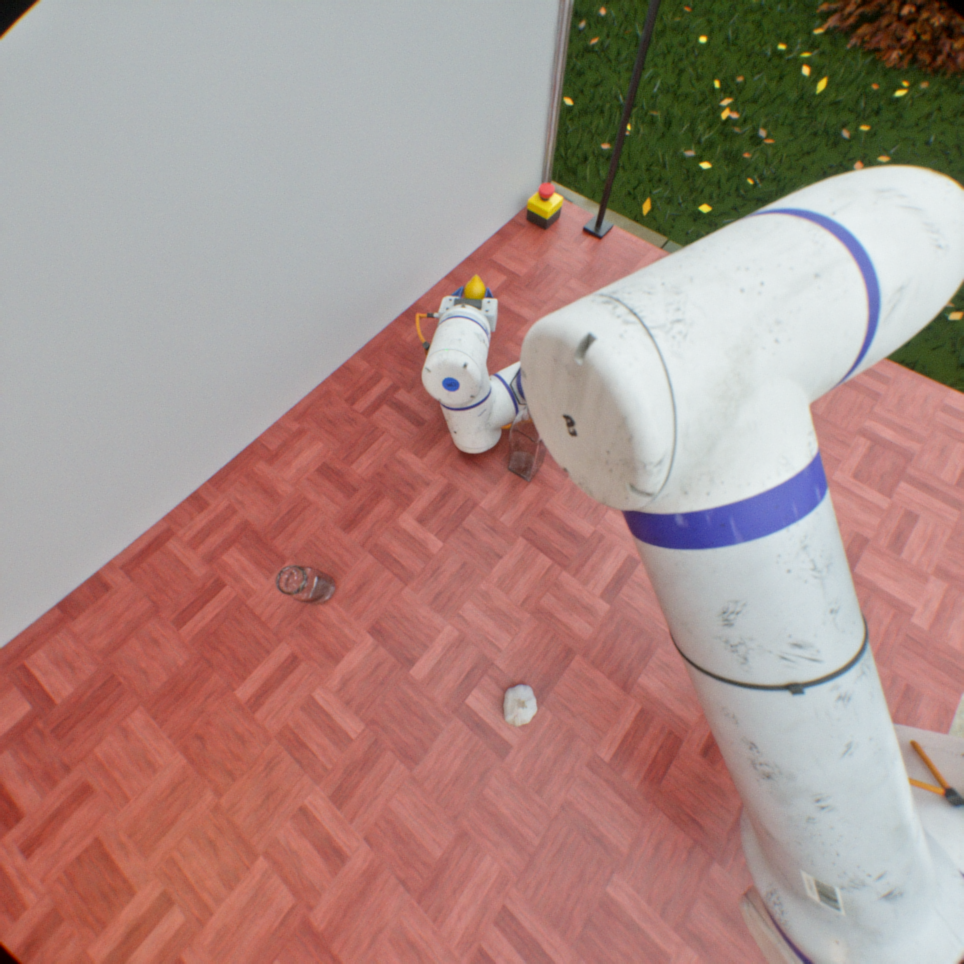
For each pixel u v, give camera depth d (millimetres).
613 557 774
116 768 657
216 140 530
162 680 701
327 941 581
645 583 755
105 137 459
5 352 499
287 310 747
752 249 200
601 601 744
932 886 317
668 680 695
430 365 641
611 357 176
